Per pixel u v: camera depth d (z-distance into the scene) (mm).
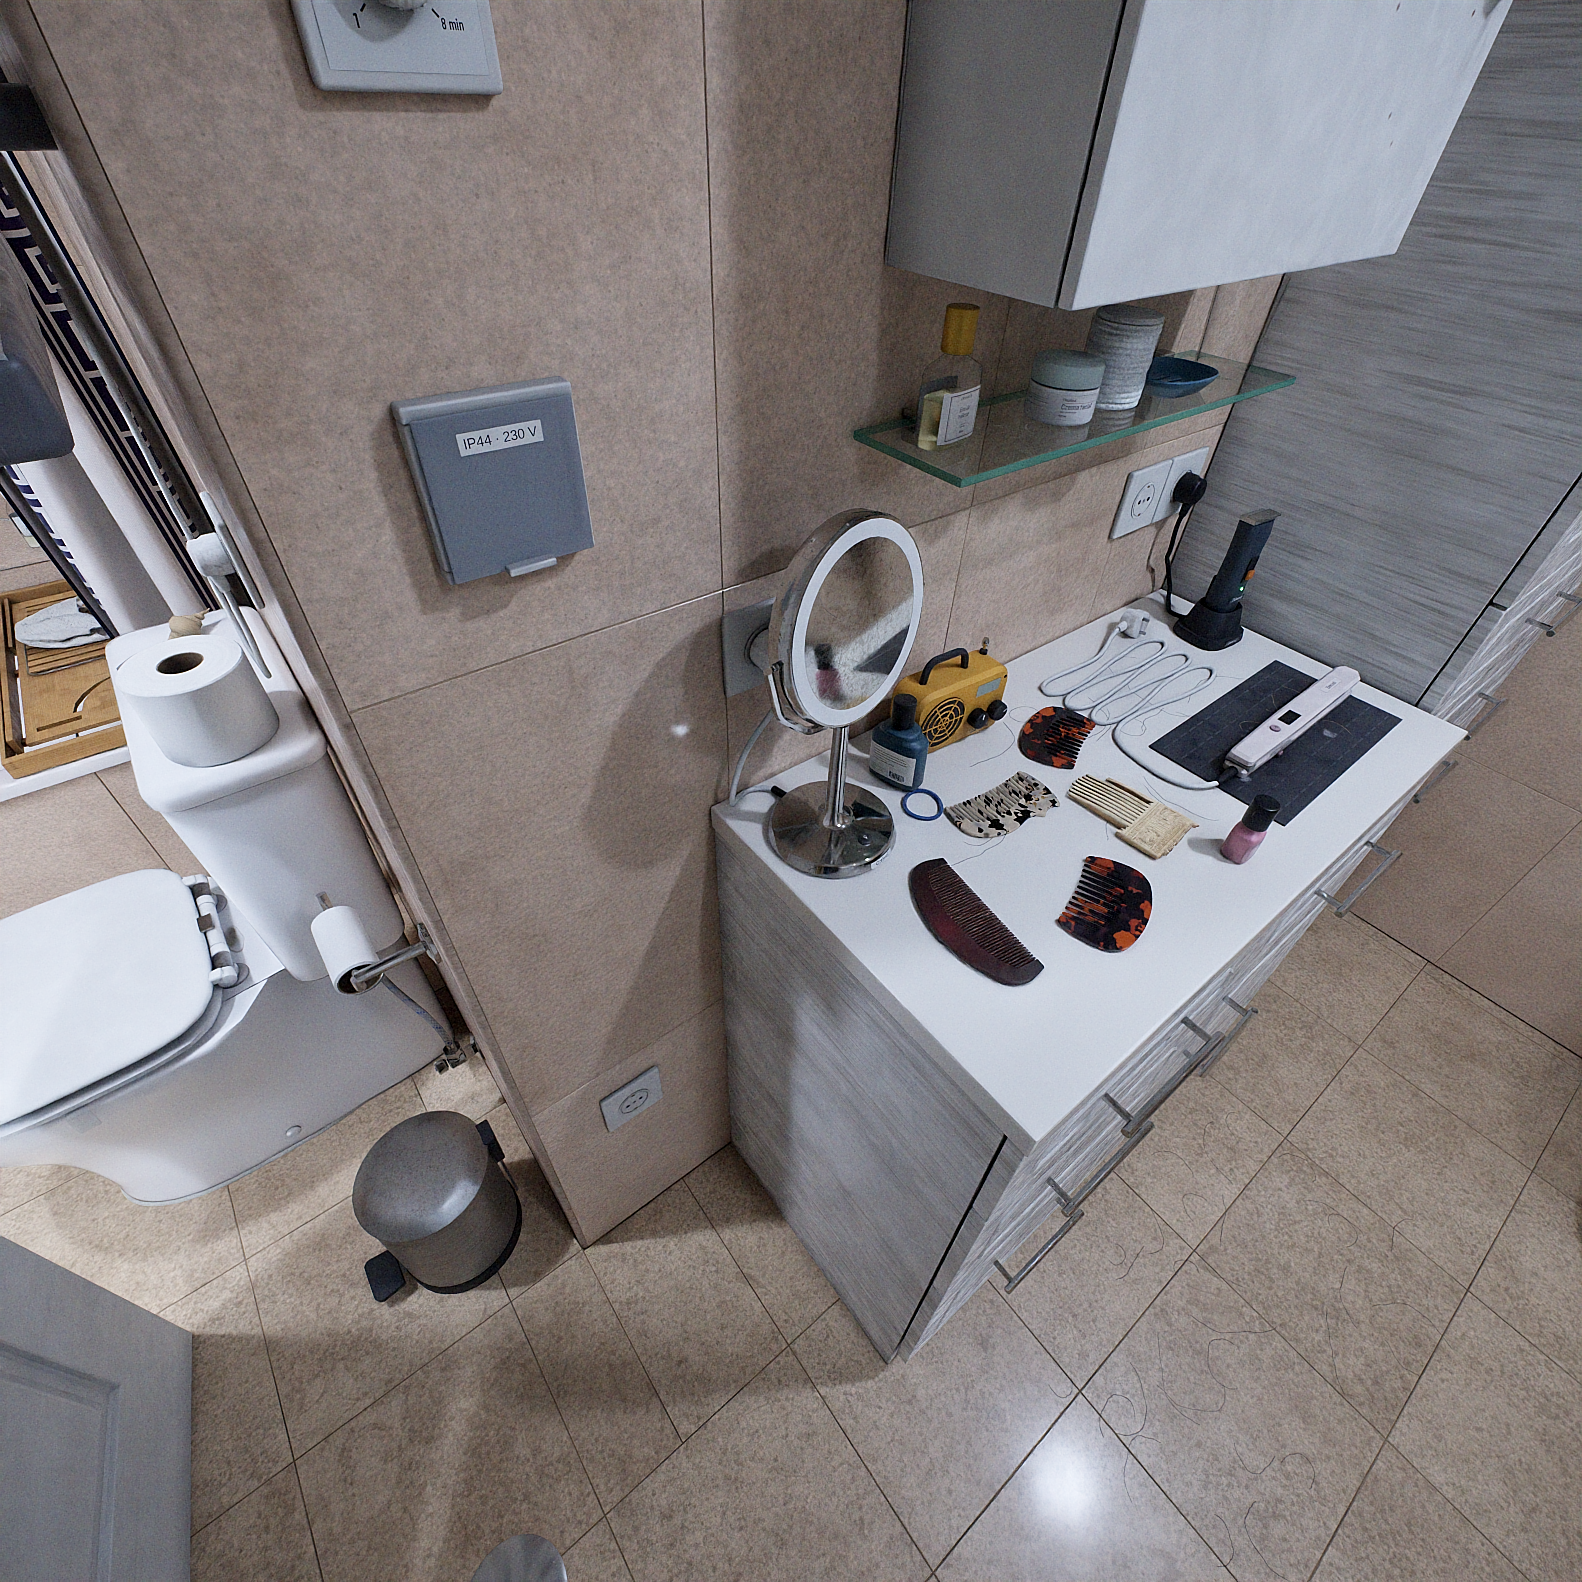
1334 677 942
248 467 401
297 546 435
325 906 877
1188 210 485
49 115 305
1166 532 1084
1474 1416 1108
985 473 574
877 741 800
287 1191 1268
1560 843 1420
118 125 312
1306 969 1663
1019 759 862
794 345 558
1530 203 730
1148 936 689
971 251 506
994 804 802
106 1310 957
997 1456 1057
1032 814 791
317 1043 1230
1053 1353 1145
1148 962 669
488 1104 1385
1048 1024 622
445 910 652
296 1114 1279
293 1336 1126
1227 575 998
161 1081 1006
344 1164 1301
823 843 732
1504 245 754
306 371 394
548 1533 986
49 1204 1241
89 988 1026
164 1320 1064
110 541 1220
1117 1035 617
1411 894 1663
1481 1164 1372
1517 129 718
